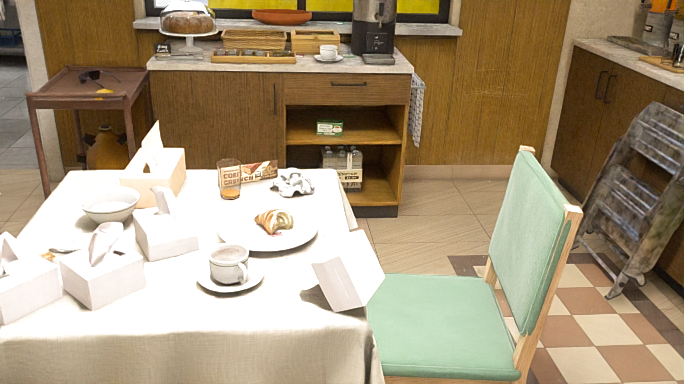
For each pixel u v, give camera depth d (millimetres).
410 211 3412
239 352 1211
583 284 2785
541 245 1428
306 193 1777
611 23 3555
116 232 1285
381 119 3432
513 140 3788
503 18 3463
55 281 1236
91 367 1192
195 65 2795
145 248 1409
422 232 3188
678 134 2573
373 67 2888
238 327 1196
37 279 1201
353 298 1210
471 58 3540
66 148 3509
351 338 1236
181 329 1184
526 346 1495
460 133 3730
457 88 3607
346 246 1219
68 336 1160
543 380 2189
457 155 3791
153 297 1272
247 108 2917
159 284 1317
